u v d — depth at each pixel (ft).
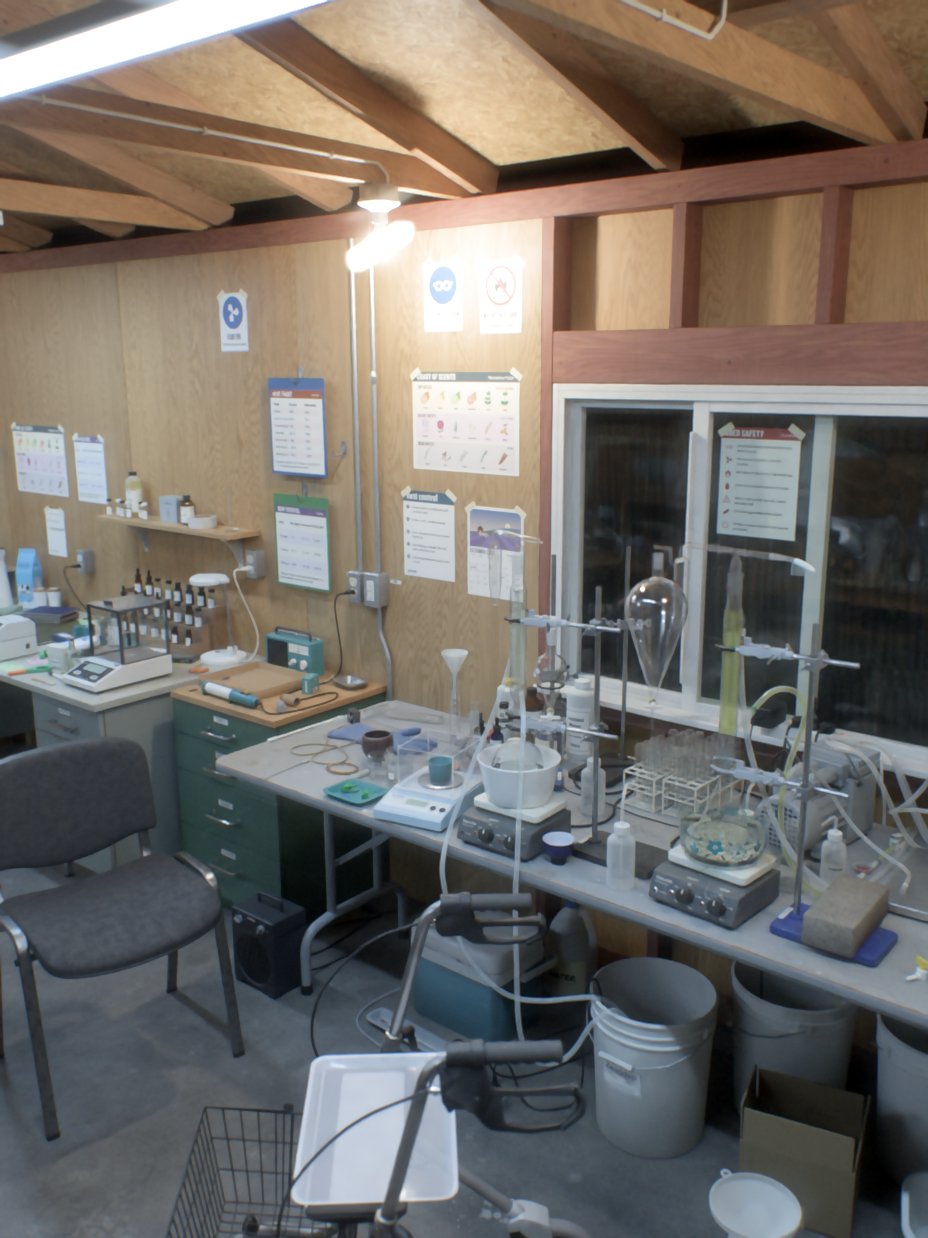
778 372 8.893
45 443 16.108
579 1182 8.393
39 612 15.540
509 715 8.407
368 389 11.810
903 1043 8.077
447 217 10.731
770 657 6.908
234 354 13.098
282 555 13.055
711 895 7.284
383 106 9.465
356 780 9.659
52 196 11.625
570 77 8.152
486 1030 9.986
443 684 11.882
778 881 7.541
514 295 10.389
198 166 12.089
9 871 13.569
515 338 10.473
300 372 12.424
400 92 9.467
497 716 10.895
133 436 14.695
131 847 12.537
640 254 9.808
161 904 9.469
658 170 9.413
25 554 16.461
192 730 12.168
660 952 10.743
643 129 8.978
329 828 10.769
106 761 10.241
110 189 13.400
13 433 16.628
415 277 11.121
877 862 8.176
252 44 8.450
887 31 7.373
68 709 12.355
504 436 10.759
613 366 9.849
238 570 13.784
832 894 7.118
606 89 8.514
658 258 9.704
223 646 14.030
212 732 11.935
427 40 8.518
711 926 7.262
